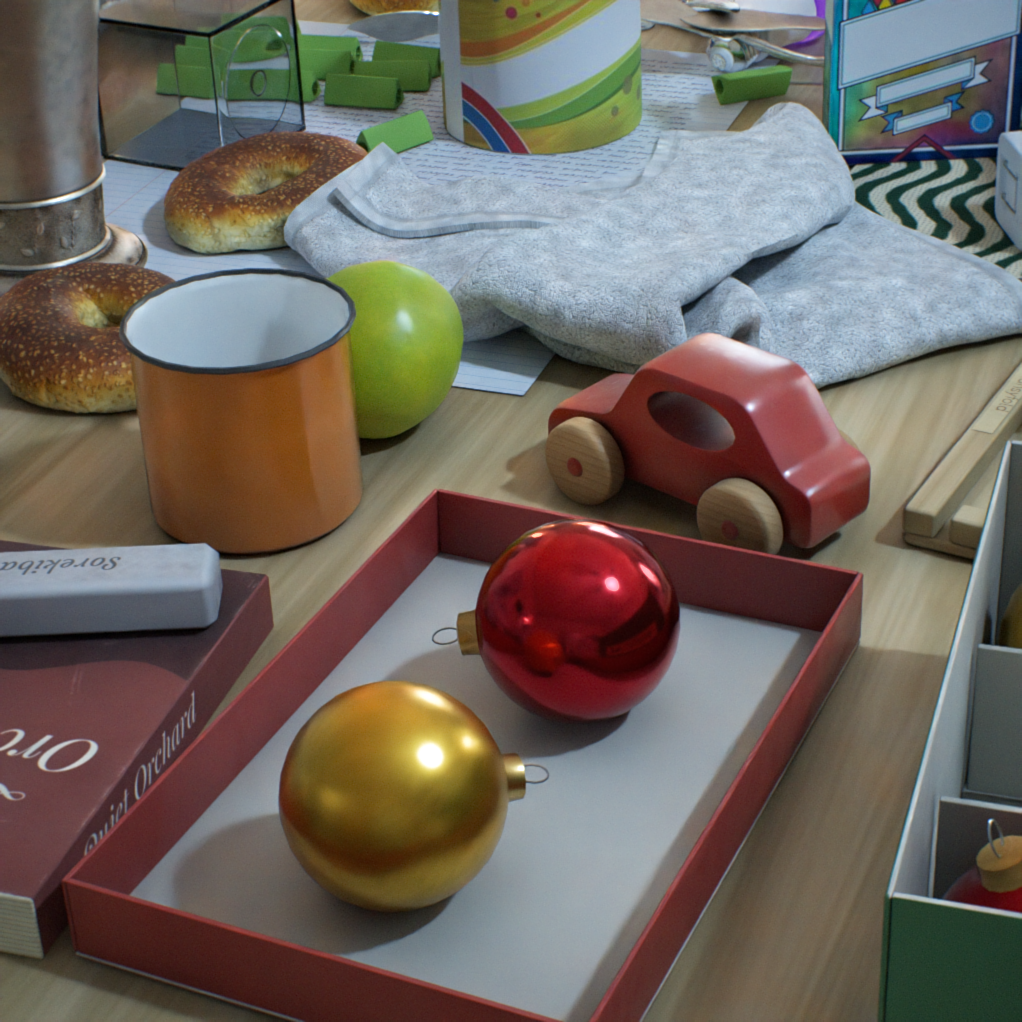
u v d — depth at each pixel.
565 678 0.682
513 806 0.682
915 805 0.548
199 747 0.675
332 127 1.192
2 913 0.630
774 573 0.754
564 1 1.108
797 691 0.689
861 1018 0.602
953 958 0.522
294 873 0.659
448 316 0.873
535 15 1.110
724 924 0.637
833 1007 0.606
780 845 0.666
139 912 0.612
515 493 0.852
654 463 0.822
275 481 0.803
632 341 0.902
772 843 0.667
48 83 0.974
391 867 0.608
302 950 0.592
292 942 0.633
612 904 0.642
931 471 0.854
